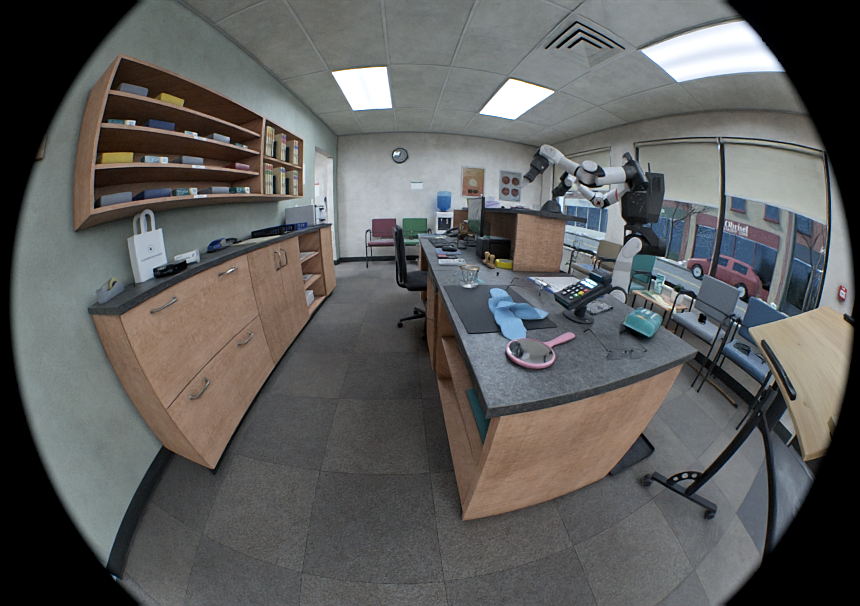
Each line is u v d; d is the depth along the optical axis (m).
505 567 0.458
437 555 0.528
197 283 0.709
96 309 0.254
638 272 1.907
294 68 1.276
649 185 0.777
